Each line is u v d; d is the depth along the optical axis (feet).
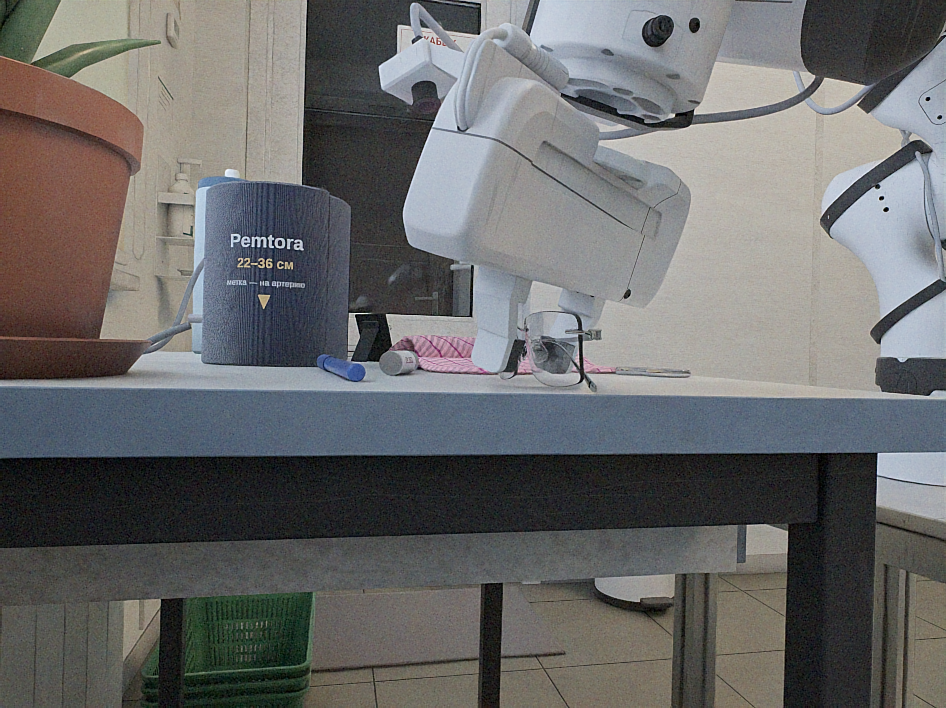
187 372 1.177
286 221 1.579
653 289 1.292
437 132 0.835
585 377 0.945
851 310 7.825
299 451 0.810
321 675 4.948
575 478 0.990
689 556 1.406
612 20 0.904
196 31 6.287
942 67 2.237
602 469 0.999
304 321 1.603
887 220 2.556
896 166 2.544
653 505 1.017
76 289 0.965
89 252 0.978
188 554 1.196
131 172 1.126
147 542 0.867
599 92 1.100
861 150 7.841
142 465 0.864
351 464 0.921
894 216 2.540
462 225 0.794
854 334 7.835
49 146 0.892
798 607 1.121
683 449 0.919
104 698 3.122
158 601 5.566
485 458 0.961
